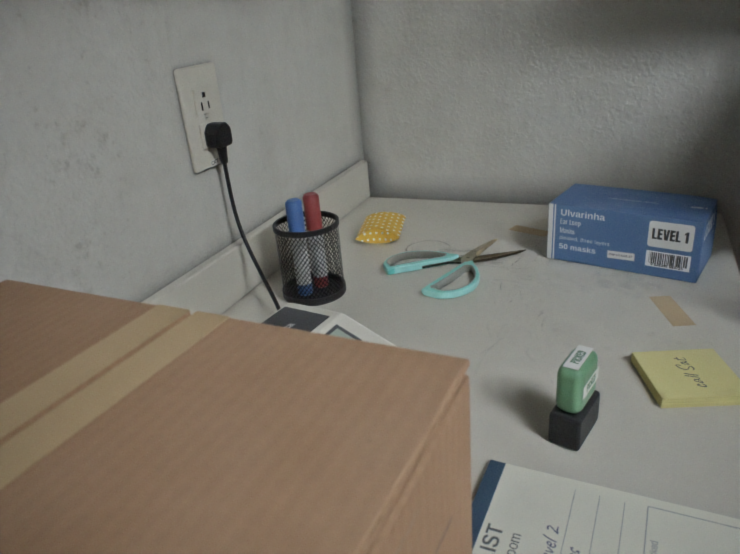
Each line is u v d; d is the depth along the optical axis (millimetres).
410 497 210
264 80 828
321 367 263
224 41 742
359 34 1063
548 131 1011
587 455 487
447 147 1087
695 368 564
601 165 1002
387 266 829
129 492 203
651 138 957
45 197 534
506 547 406
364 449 213
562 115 993
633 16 899
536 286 764
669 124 940
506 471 469
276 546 178
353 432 222
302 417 233
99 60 574
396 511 200
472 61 1011
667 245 738
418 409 232
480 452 499
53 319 327
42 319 328
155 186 656
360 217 1056
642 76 927
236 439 224
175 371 270
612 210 762
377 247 924
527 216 995
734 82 886
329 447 216
